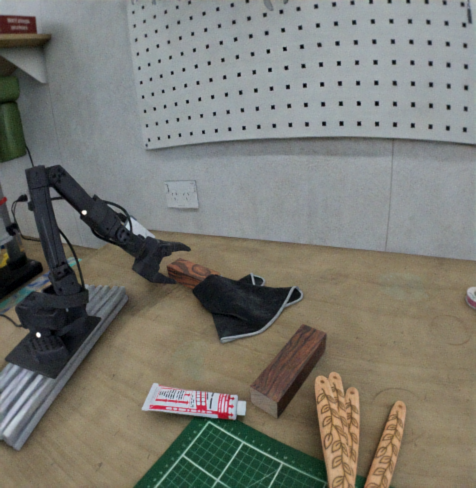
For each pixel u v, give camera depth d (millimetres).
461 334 351
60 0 733
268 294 513
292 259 636
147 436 294
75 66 814
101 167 929
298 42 510
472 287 417
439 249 555
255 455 262
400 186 551
